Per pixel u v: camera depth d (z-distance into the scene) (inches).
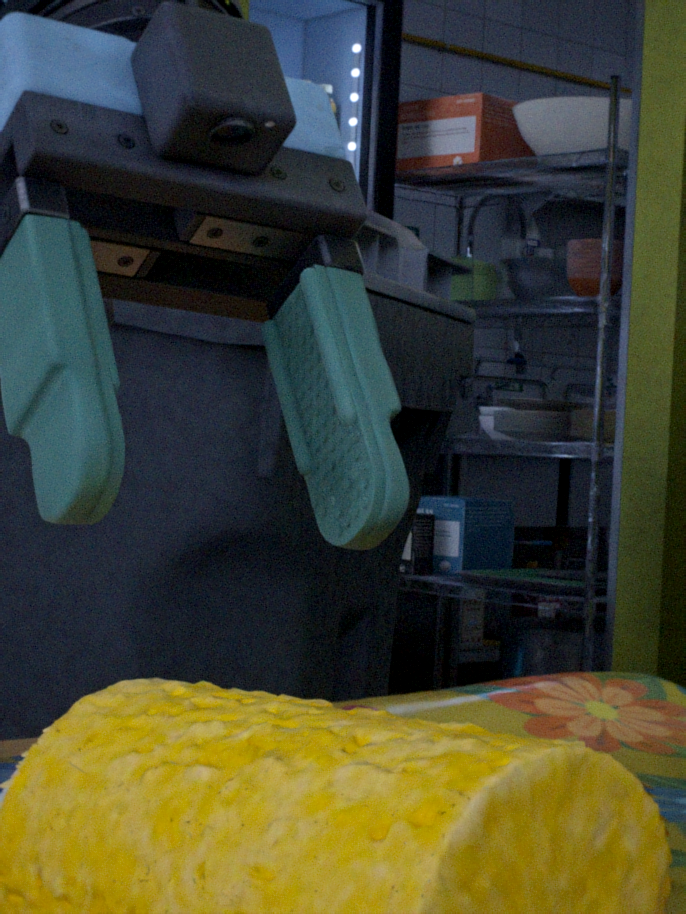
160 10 17.98
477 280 191.21
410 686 261.38
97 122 17.75
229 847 13.65
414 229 257.82
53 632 77.65
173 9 17.94
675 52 161.07
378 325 80.82
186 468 75.72
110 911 14.29
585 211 281.51
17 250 17.18
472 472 236.29
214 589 78.23
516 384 271.24
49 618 77.67
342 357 18.19
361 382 18.07
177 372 75.57
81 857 14.67
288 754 14.09
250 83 17.87
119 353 76.22
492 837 12.83
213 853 13.73
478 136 184.67
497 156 186.64
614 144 165.85
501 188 193.61
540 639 173.65
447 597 238.70
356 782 13.41
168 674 77.67
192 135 17.75
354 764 13.60
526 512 243.36
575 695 34.78
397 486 17.56
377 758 13.64
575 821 13.48
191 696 15.79
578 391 280.33
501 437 189.86
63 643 77.54
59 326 16.47
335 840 13.05
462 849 12.59
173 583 77.24
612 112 165.83
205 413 75.34
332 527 18.01
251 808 13.75
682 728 34.40
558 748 13.32
